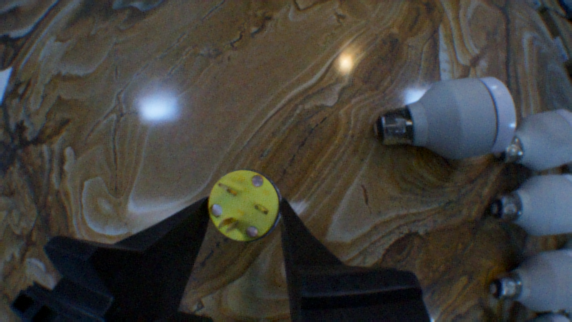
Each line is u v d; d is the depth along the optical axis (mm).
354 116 172
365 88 177
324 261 69
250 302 147
